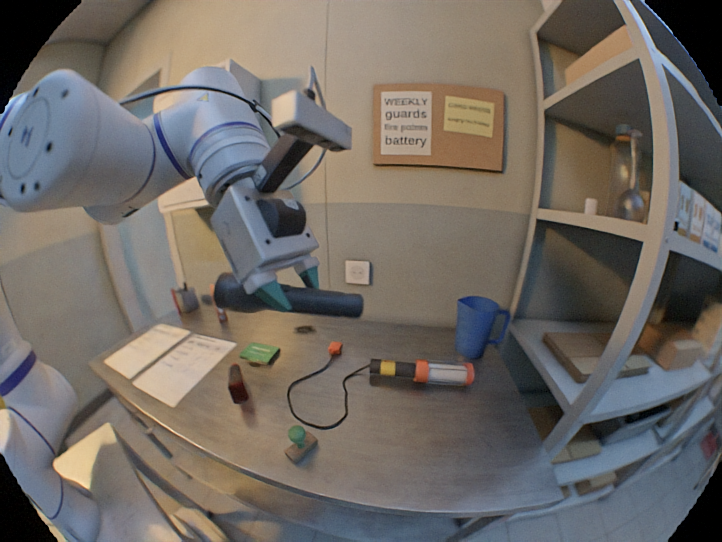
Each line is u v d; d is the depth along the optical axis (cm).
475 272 68.9
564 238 58.2
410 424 41.4
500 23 36.6
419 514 25.4
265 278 19.5
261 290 19.3
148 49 51.3
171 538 17.1
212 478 65.4
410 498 27.0
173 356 56.4
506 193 58.1
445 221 65.1
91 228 94.5
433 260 70.3
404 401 47.4
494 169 55.2
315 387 51.4
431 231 67.1
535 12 30.4
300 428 33.2
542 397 77.4
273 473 30.3
